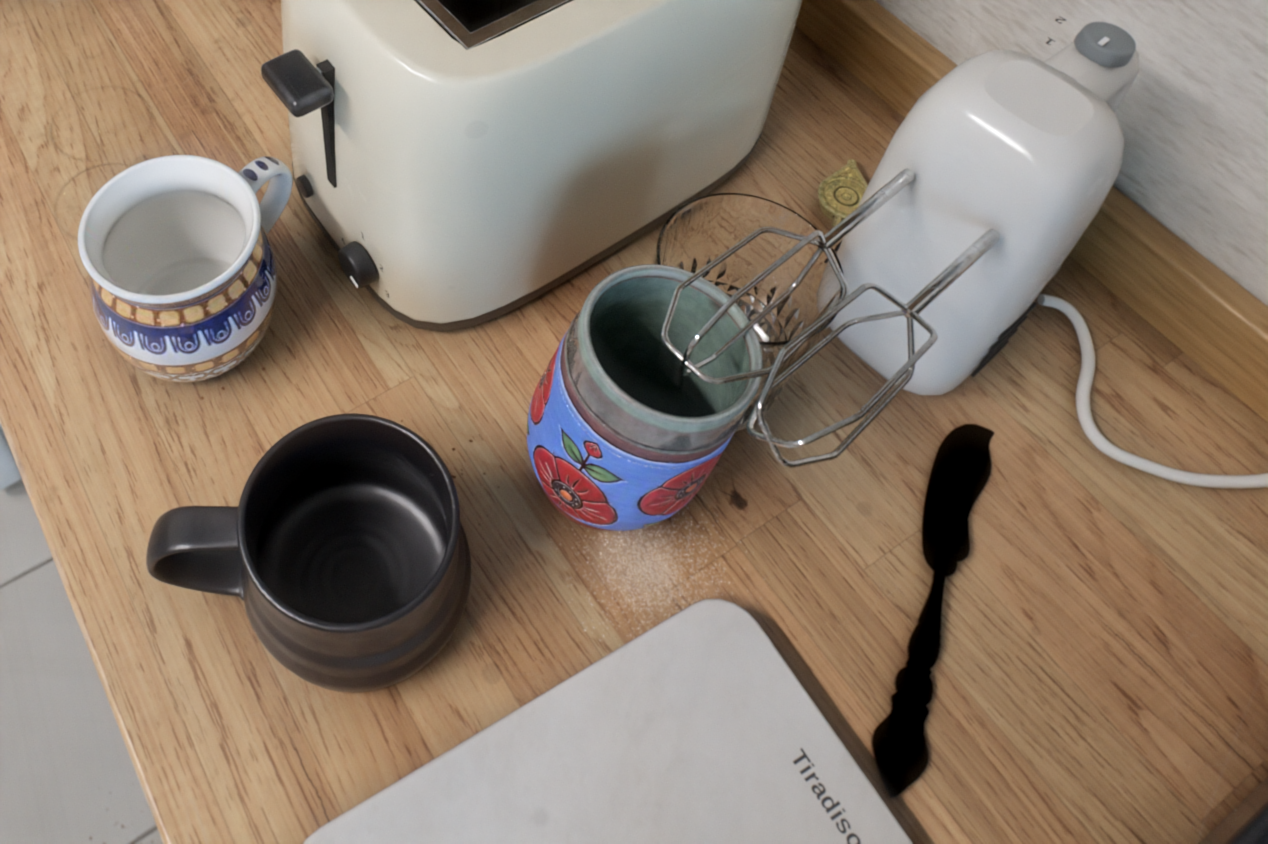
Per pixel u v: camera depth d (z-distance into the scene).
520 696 0.493
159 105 0.724
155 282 0.626
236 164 0.692
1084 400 0.575
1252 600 0.519
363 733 0.484
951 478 0.555
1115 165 0.466
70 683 1.323
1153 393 0.588
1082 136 0.456
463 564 0.494
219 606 0.519
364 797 0.468
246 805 0.466
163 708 0.491
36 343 0.610
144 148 0.700
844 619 0.514
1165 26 0.563
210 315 0.539
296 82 0.516
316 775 0.473
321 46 0.531
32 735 1.287
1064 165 0.451
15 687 1.320
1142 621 0.513
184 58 0.752
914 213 0.507
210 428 0.577
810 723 0.470
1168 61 0.569
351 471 0.543
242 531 0.462
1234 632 0.509
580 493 0.490
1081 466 0.562
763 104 0.641
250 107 0.723
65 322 0.618
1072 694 0.493
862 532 0.540
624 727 0.469
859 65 0.732
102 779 1.257
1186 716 0.487
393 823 0.446
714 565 0.530
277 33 0.767
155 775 0.474
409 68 0.486
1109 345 0.606
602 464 0.470
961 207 0.484
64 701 1.310
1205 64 0.552
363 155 0.538
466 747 0.464
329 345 0.608
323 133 0.564
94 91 0.732
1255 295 0.577
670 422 0.438
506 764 0.460
